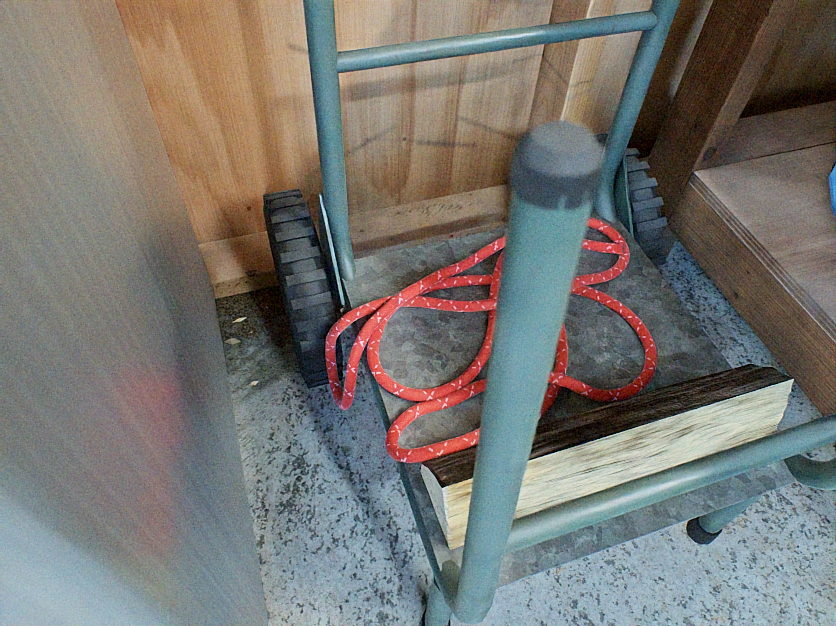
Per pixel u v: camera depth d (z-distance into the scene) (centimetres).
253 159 87.7
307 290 67.6
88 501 19.8
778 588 70.6
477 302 65.0
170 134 80.7
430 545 51.7
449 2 79.2
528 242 19.1
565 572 70.8
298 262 67.6
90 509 19.8
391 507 74.8
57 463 18.0
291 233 68.5
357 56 53.2
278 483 76.2
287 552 71.0
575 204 17.8
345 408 66.7
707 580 70.8
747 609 69.0
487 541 34.0
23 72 23.5
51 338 19.9
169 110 78.2
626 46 93.6
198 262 72.4
